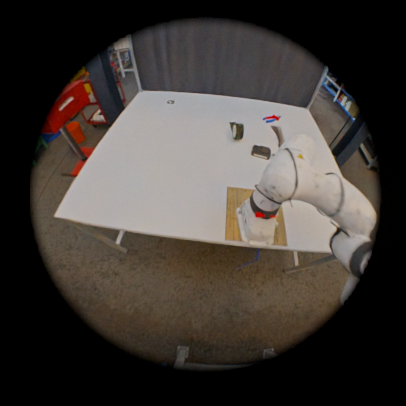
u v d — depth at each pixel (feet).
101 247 4.729
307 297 4.142
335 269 4.563
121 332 3.516
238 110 3.976
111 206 2.356
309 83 3.708
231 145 3.208
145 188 2.560
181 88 4.408
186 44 3.368
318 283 4.350
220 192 2.572
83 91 4.339
